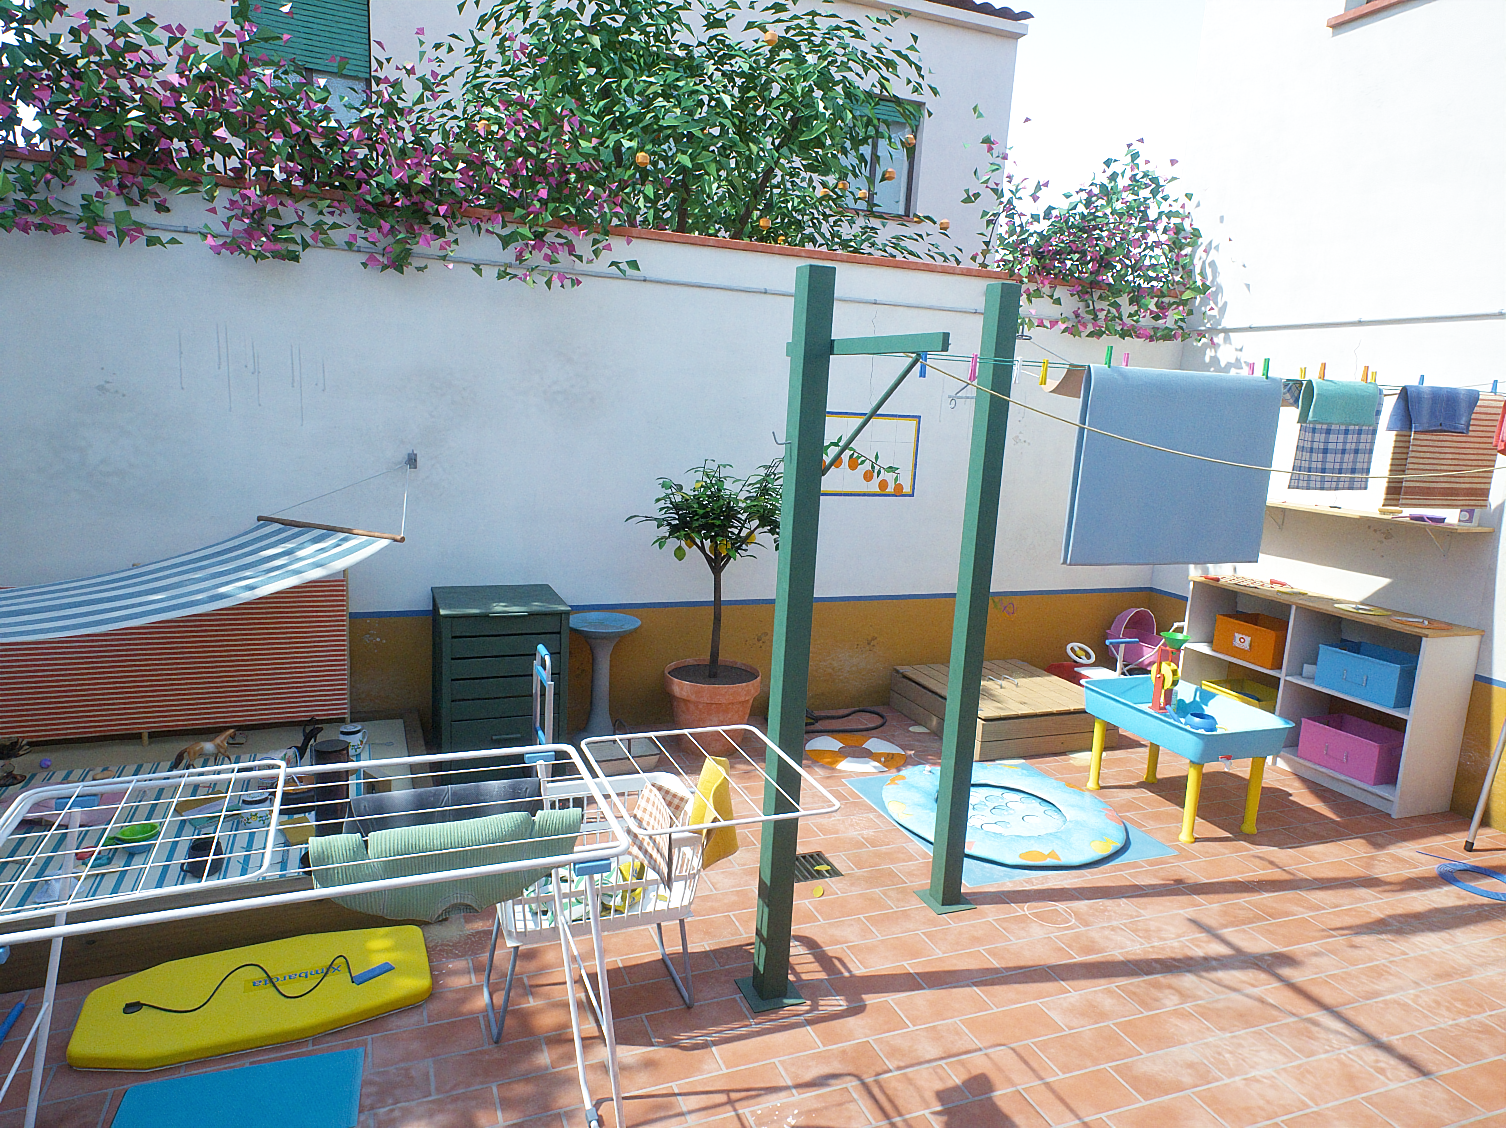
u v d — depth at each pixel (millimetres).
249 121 3839
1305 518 5128
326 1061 2469
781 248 4766
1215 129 5634
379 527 4334
